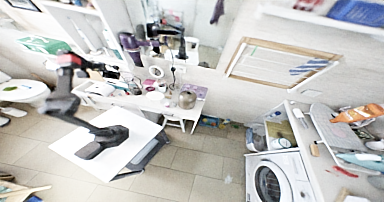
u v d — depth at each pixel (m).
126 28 0.705
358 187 0.631
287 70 0.814
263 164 1.045
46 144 1.285
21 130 1.349
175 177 1.234
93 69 0.641
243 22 0.610
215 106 1.467
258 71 0.868
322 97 0.979
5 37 1.069
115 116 0.875
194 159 1.380
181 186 1.188
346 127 0.826
